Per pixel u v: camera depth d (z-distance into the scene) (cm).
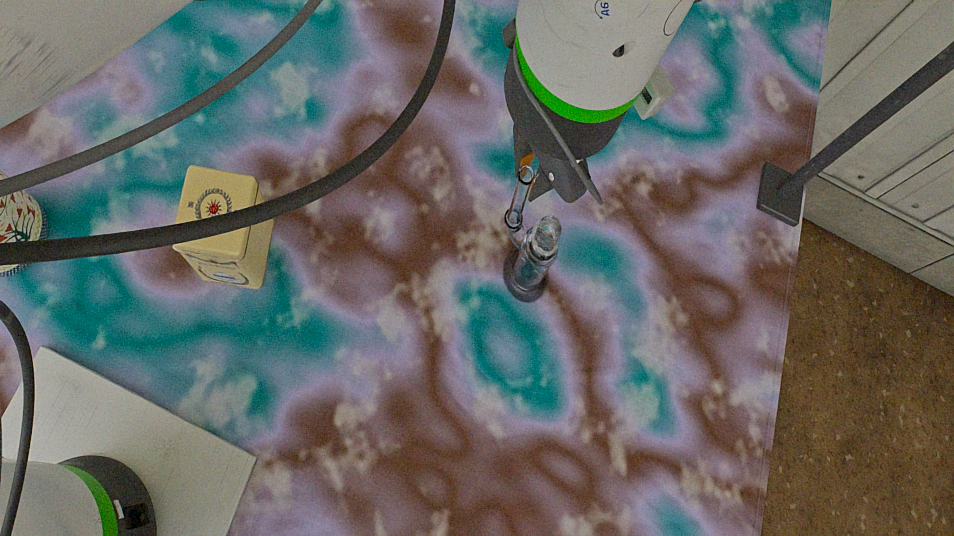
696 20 88.9
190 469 62.8
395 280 72.2
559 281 74.8
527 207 77.0
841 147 69.6
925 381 161.5
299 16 21.1
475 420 68.8
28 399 31.3
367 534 64.0
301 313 69.7
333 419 66.9
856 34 121.7
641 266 76.7
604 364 72.5
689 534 68.2
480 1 85.0
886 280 168.6
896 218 155.4
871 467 152.9
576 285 74.9
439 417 68.4
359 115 77.6
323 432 66.4
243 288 69.6
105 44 19.9
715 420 72.3
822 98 136.3
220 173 62.5
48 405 62.9
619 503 68.2
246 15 79.7
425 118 78.7
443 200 75.8
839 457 152.6
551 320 73.2
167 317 67.7
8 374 64.0
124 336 66.5
